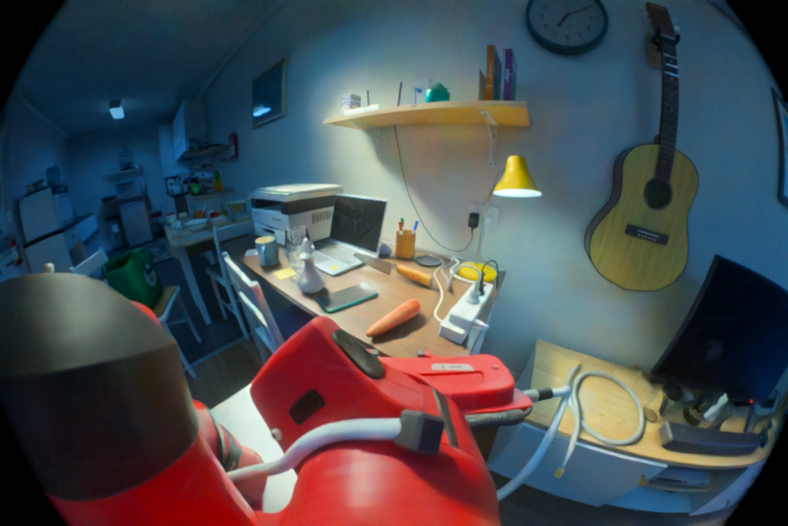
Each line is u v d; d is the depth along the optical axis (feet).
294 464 0.229
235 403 1.414
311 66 3.285
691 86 0.777
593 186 1.802
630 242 1.516
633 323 1.851
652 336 1.717
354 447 0.209
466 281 2.296
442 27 1.990
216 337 4.235
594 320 2.147
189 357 3.545
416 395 0.305
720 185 0.901
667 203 1.206
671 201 1.176
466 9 1.747
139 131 8.304
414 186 3.021
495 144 2.242
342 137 3.437
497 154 2.281
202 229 3.732
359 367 0.297
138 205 8.856
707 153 0.917
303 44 3.202
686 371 1.142
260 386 0.309
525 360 2.842
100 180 7.088
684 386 1.354
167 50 3.310
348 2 2.418
